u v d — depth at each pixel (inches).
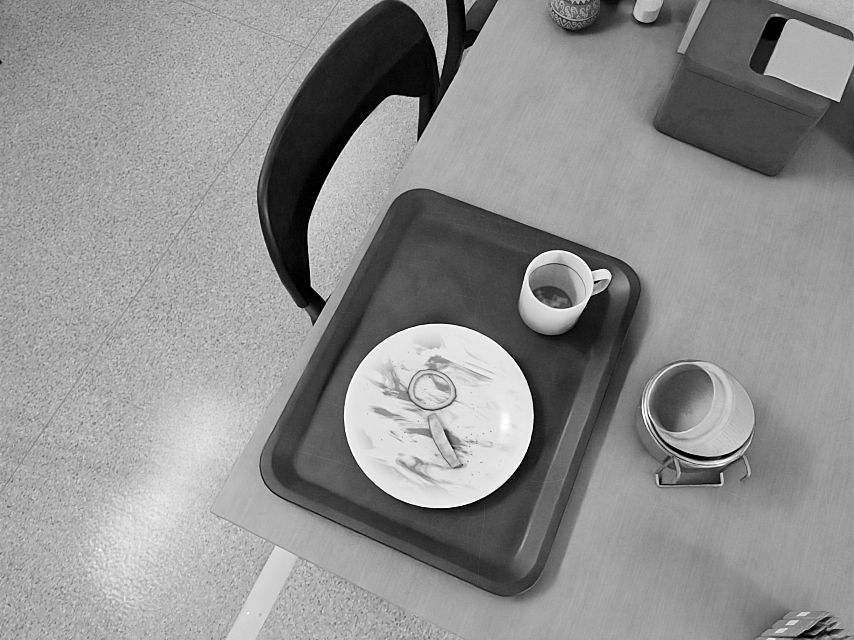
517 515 33.57
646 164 41.07
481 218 38.88
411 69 47.98
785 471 34.43
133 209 73.53
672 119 40.34
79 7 83.89
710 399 33.84
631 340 36.99
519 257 38.70
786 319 37.41
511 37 44.64
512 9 45.51
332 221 72.92
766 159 39.53
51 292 70.01
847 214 39.78
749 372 36.32
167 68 80.43
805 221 39.62
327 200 73.87
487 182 40.64
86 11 83.65
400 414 35.18
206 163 75.62
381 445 34.39
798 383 36.09
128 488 62.83
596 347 36.67
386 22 43.68
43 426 64.95
